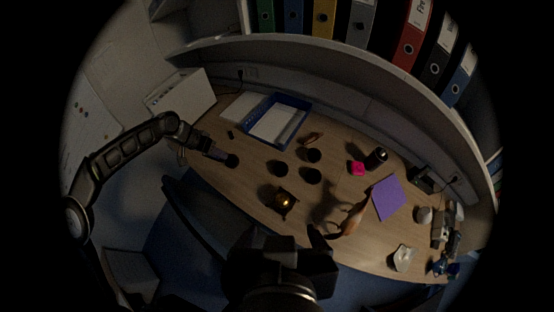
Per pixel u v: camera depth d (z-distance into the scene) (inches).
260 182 21.55
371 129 23.97
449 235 10.13
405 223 15.88
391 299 21.16
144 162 30.07
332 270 3.34
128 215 24.93
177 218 44.48
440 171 15.25
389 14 5.15
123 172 22.13
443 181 16.19
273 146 24.32
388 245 14.68
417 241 13.38
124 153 5.38
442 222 11.03
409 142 18.37
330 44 8.33
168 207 46.11
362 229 16.85
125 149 5.42
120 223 20.58
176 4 8.10
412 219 15.90
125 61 9.96
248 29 10.36
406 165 21.65
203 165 23.46
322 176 21.65
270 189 20.93
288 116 28.26
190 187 16.89
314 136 25.77
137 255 25.34
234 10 14.75
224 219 16.28
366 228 16.83
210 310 24.85
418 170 17.87
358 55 7.79
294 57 21.28
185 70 24.10
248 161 23.53
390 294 23.00
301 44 18.17
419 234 13.96
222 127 28.07
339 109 26.13
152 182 35.39
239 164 23.30
